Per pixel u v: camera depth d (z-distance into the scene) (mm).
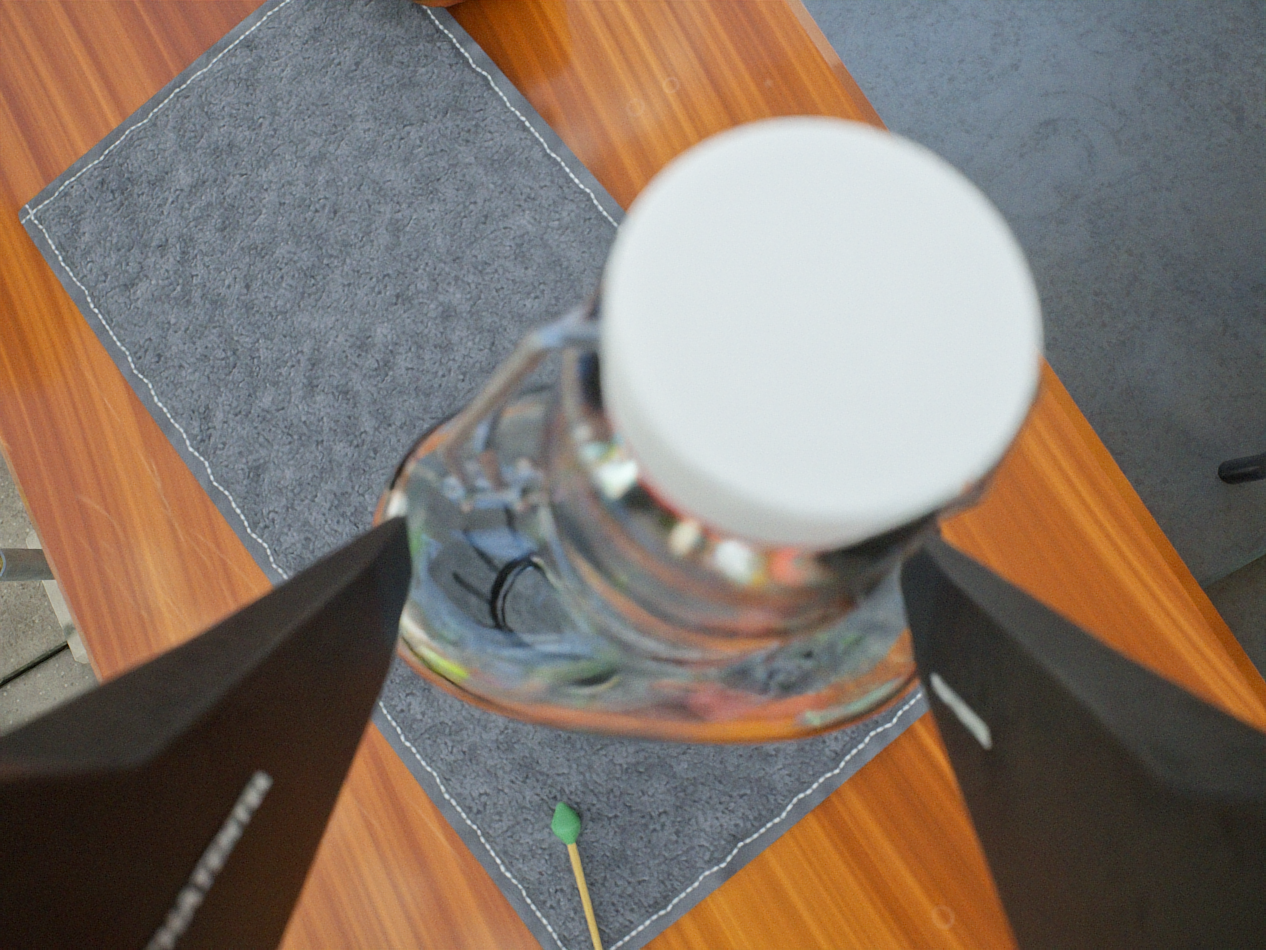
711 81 331
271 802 92
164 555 333
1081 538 293
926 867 286
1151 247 445
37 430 346
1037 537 295
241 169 347
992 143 463
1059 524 295
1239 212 442
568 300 323
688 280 51
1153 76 457
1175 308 440
